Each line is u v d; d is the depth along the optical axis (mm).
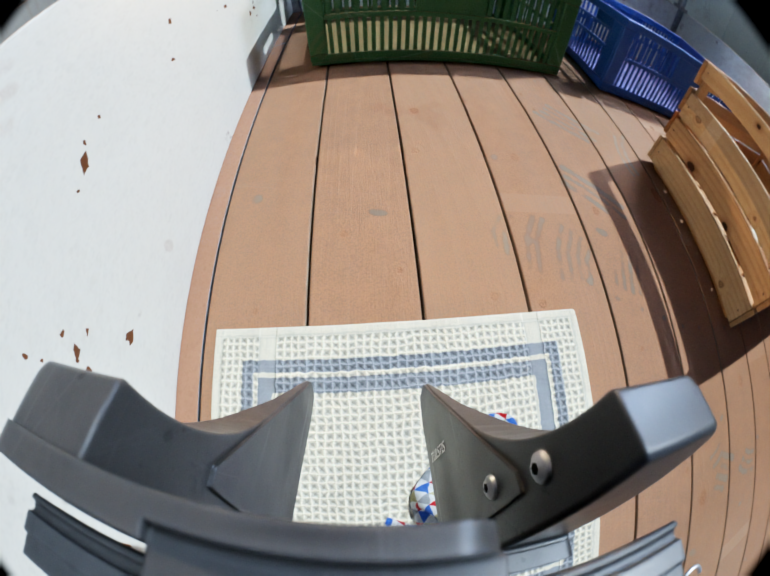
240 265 395
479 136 491
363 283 382
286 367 340
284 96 551
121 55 182
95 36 135
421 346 348
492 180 456
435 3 459
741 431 264
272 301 374
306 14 464
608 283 380
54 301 156
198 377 337
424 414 131
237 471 57
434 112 517
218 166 456
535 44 532
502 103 539
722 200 313
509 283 381
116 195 229
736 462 244
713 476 247
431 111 518
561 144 494
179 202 350
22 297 122
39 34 71
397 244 403
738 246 294
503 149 479
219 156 456
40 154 124
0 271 100
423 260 394
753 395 285
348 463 300
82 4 97
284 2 697
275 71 603
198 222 403
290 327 358
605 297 372
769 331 331
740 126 319
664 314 359
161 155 298
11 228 108
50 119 124
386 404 324
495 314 365
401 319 364
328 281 384
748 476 223
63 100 131
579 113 546
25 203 119
